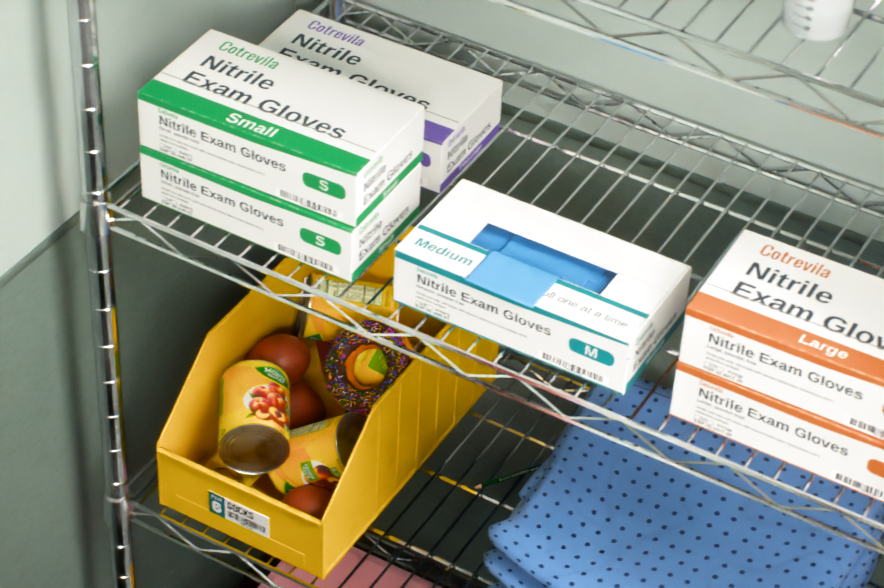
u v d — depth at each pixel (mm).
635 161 2313
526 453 2820
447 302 2094
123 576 2574
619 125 2443
